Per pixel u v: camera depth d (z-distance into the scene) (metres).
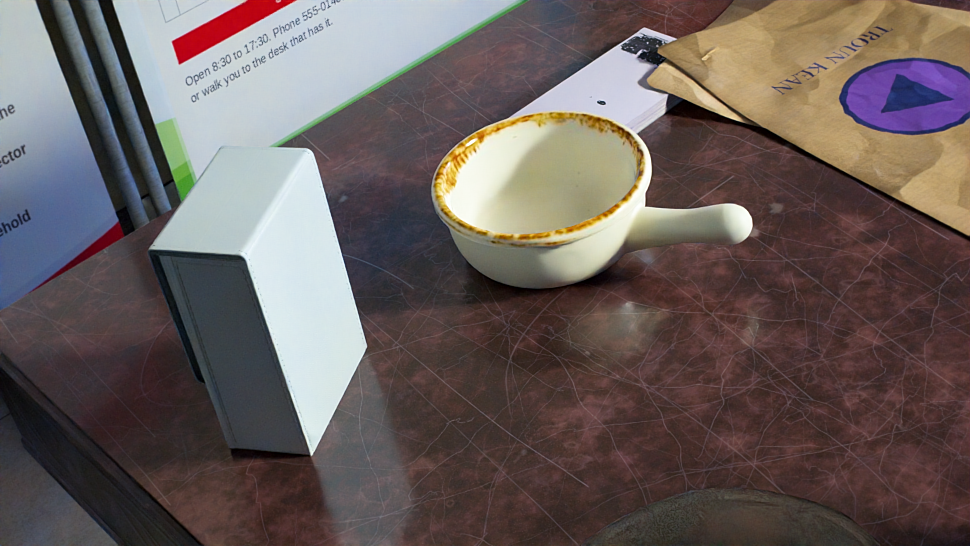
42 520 2.050
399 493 0.783
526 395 0.823
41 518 2.053
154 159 2.418
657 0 1.121
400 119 1.053
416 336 0.875
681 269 0.883
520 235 0.847
